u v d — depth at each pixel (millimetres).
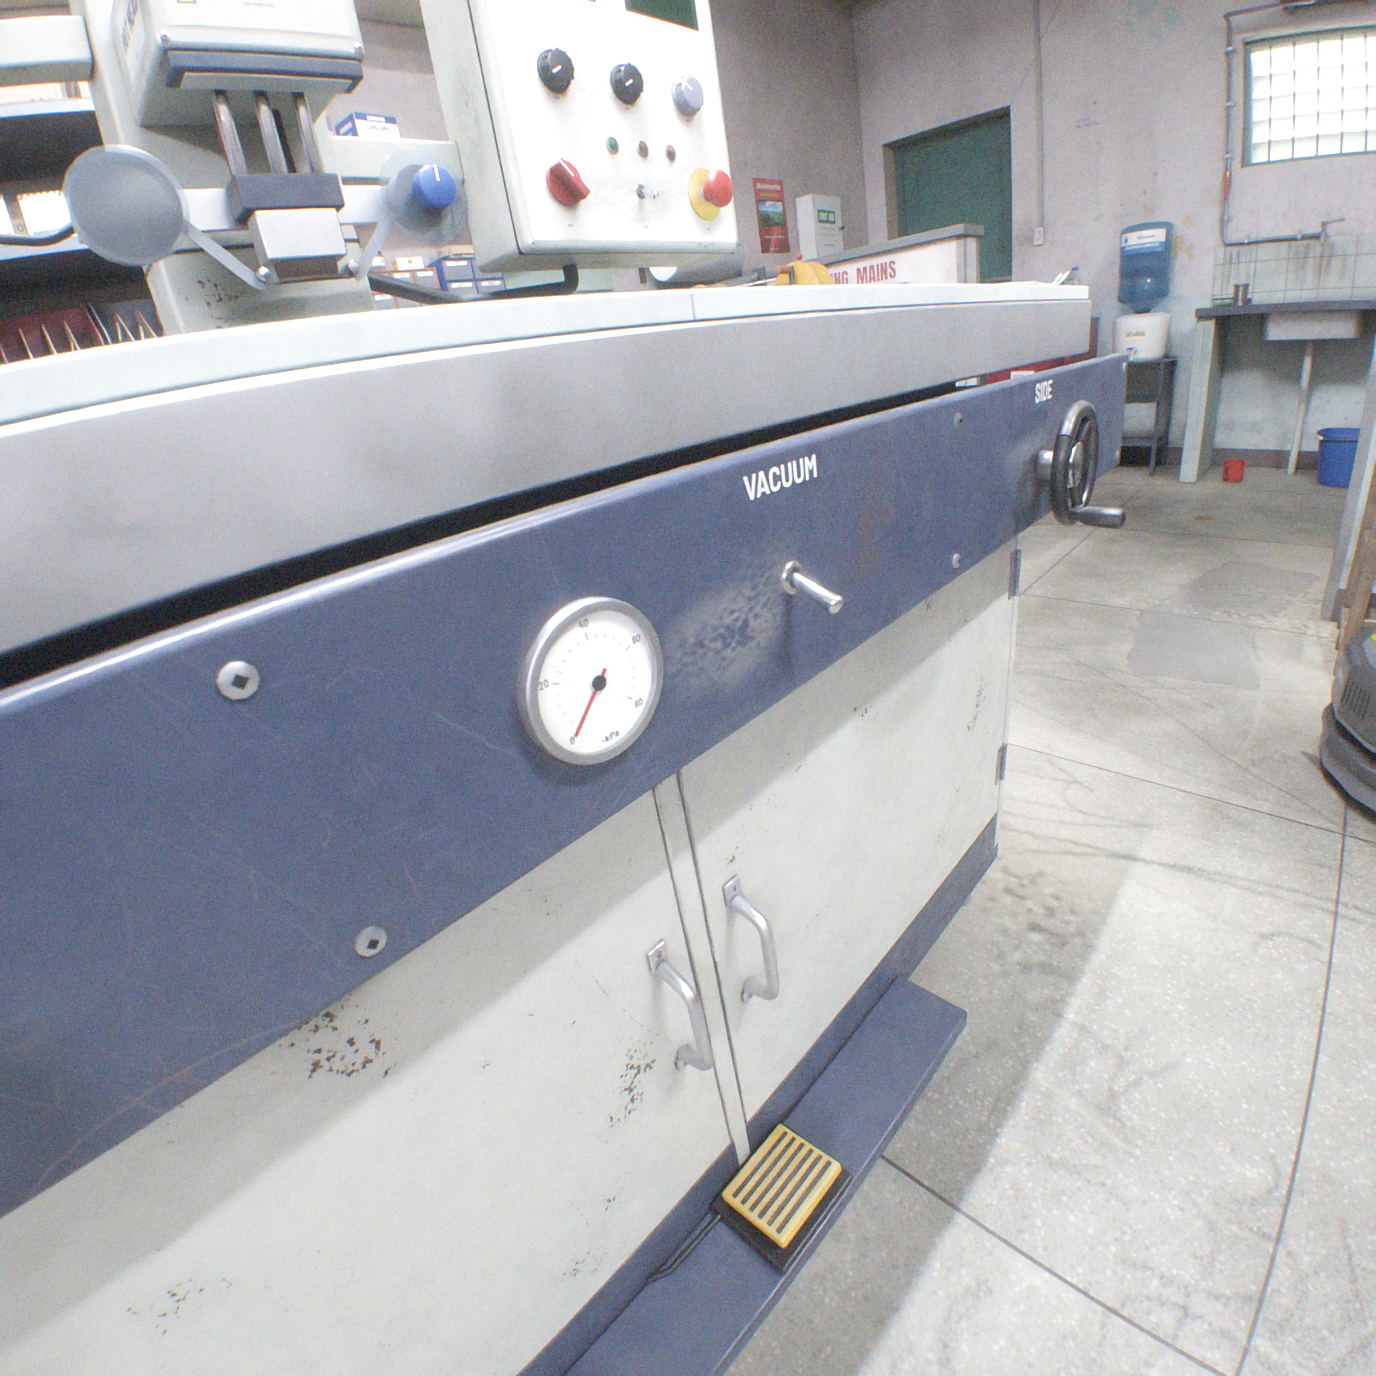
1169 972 859
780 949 581
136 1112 154
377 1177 327
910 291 363
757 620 296
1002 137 3628
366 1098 314
